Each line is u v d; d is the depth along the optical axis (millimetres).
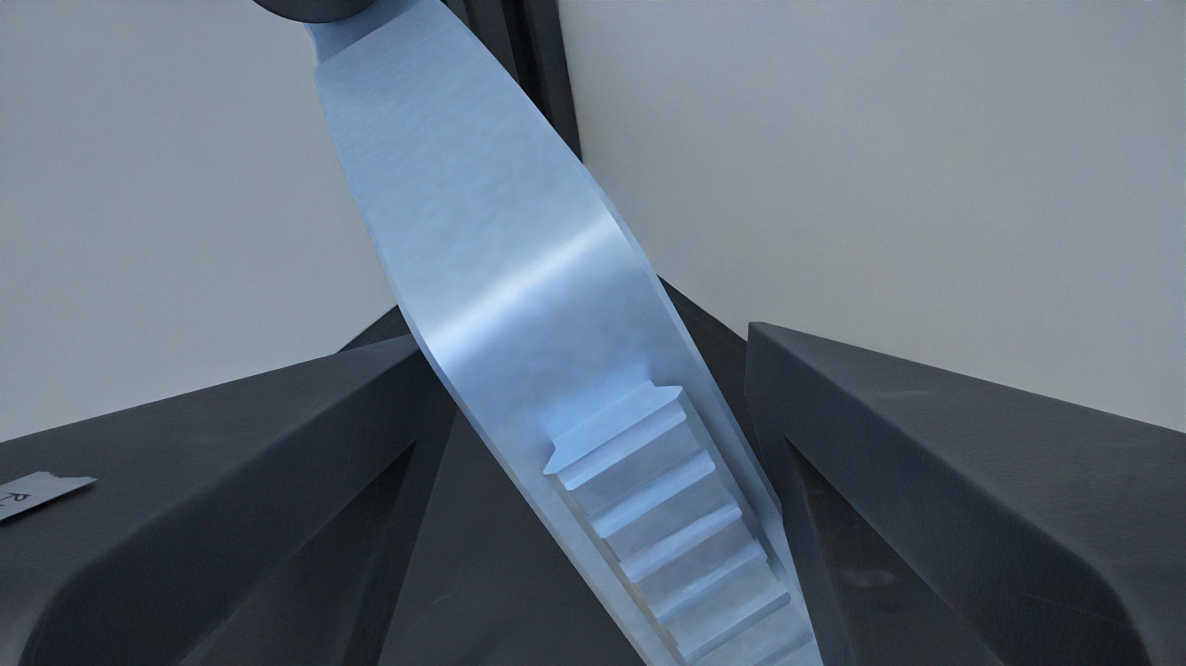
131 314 279
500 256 91
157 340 292
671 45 255
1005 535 55
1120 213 182
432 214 98
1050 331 218
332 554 93
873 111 214
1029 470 60
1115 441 65
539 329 90
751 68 236
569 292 89
